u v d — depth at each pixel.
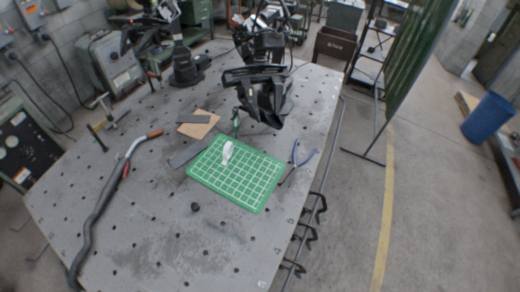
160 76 0.857
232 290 0.450
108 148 0.726
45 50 1.568
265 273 0.480
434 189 1.558
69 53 1.846
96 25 2.006
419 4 1.217
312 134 0.800
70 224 0.518
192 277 0.465
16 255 1.024
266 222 0.572
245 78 0.391
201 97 0.938
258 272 0.481
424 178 1.640
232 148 0.714
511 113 1.427
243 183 0.651
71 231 0.504
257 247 0.524
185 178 0.658
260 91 0.836
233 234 0.546
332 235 1.339
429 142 1.954
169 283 0.450
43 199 0.560
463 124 2.076
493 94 1.729
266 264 0.495
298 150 0.746
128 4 1.821
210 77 1.053
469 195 1.494
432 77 3.068
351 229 1.363
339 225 1.386
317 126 0.831
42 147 1.335
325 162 1.754
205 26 3.601
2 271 0.913
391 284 1.086
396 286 1.072
